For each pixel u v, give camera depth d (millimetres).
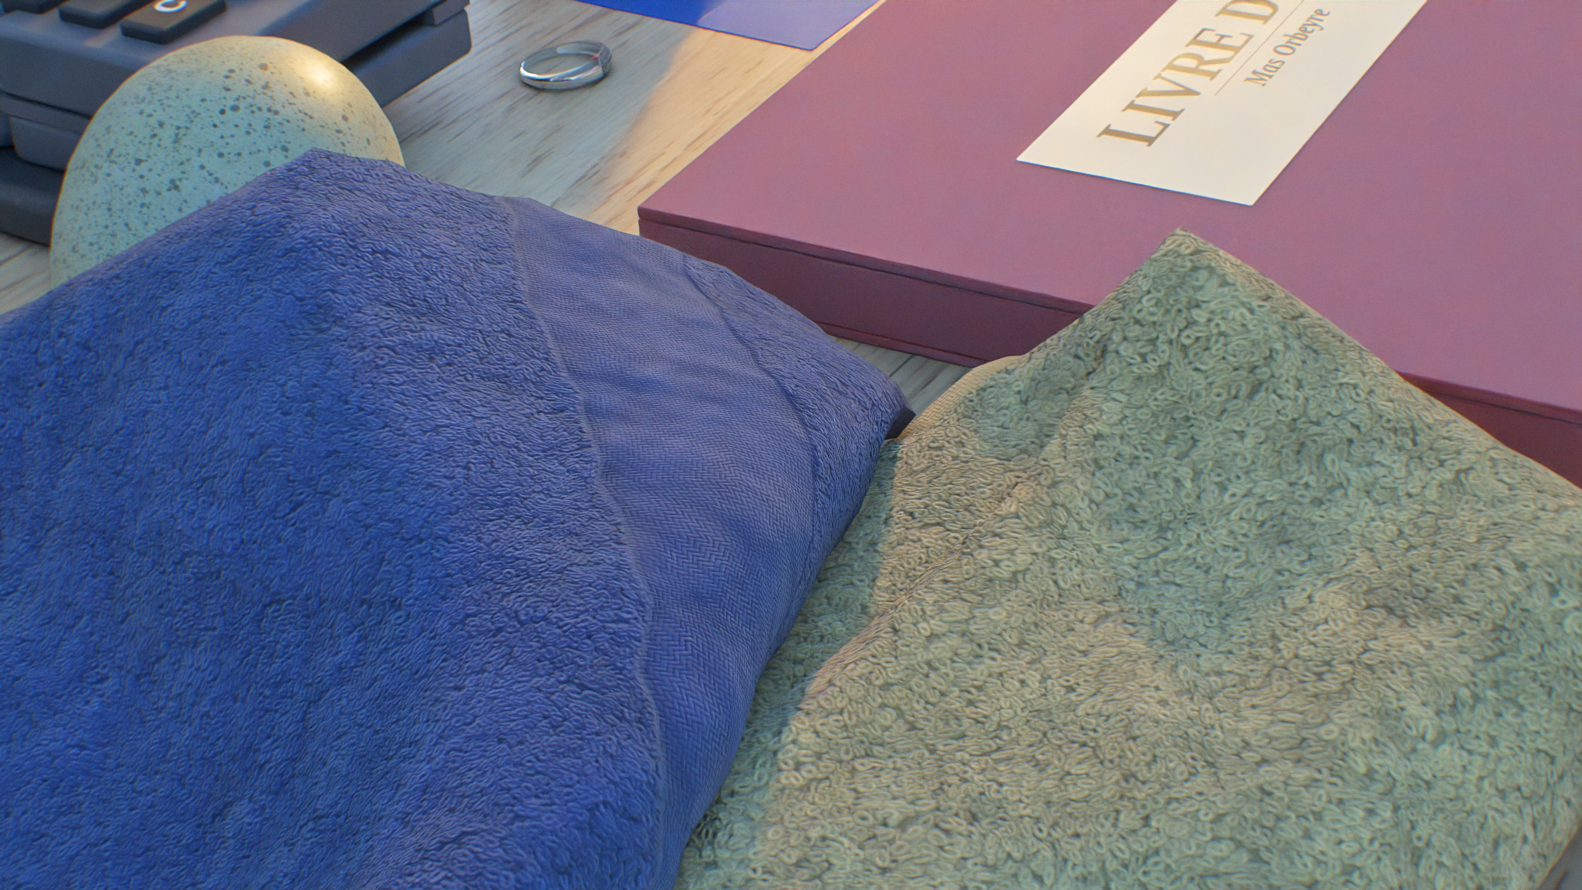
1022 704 359
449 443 361
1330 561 380
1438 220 485
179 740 358
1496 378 442
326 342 375
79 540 386
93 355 395
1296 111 523
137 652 369
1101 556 383
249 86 471
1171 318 406
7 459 401
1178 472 394
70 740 368
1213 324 405
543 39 618
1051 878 335
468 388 371
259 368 375
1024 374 428
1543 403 435
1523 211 486
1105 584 379
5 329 409
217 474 369
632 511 352
